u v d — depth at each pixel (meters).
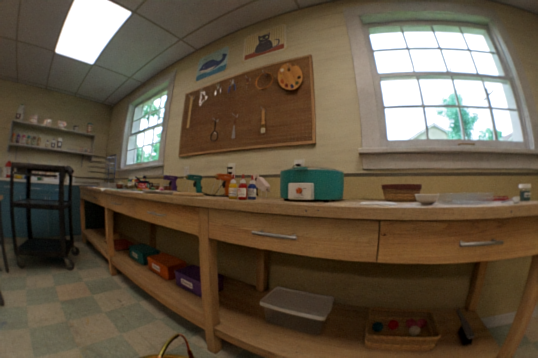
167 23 1.461
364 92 1.124
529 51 0.428
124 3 1.063
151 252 1.606
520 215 0.296
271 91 1.435
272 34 1.495
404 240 0.516
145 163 2.357
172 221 1.010
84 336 0.645
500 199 0.523
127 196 1.267
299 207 0.665
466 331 0.462
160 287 1.197
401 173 1.022
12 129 1.433
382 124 1.128
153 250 1.658
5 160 1.366
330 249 0.625
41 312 0.609
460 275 0.776
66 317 0.714
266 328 0.878
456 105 0.885
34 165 1.122
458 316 0.601
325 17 1.274
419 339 0.536
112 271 1.532
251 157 1.509
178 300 1.073
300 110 1.318
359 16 1.143
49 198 1.818
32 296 0.687
